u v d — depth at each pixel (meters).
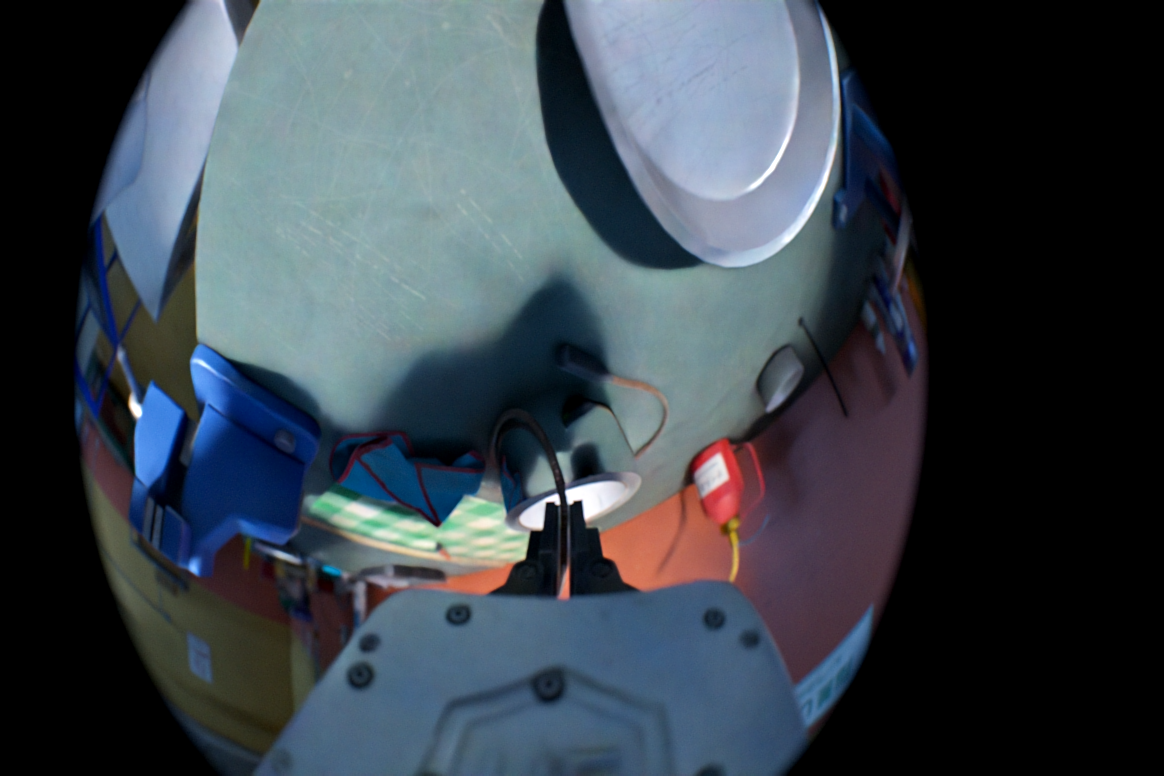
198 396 0.120
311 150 0.070
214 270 0.083
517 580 0.081
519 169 0.091
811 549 0.208
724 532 0.275
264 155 0.063
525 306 0.134
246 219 0.076
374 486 0.207
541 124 0.080
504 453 0.188
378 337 0.135
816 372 0.272
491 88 0.071
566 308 0.137
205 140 0.098
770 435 0.370
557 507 0.122
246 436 0.149
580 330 0.148
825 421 0.260
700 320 0.152
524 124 0.080
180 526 0.062
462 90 0.070
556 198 0.099
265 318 0.112
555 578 0.091
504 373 0.164
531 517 0.210
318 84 0.056
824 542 0.184
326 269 0.104
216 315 0.100
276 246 0.090
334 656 1.279
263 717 1.174
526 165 0.090
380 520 0.339
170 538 0.051
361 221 0.095
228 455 0.129
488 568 0.726
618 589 0.069
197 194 0.140
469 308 0.131
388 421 0.184
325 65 0.052
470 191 0.095
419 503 0.241
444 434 0.202
